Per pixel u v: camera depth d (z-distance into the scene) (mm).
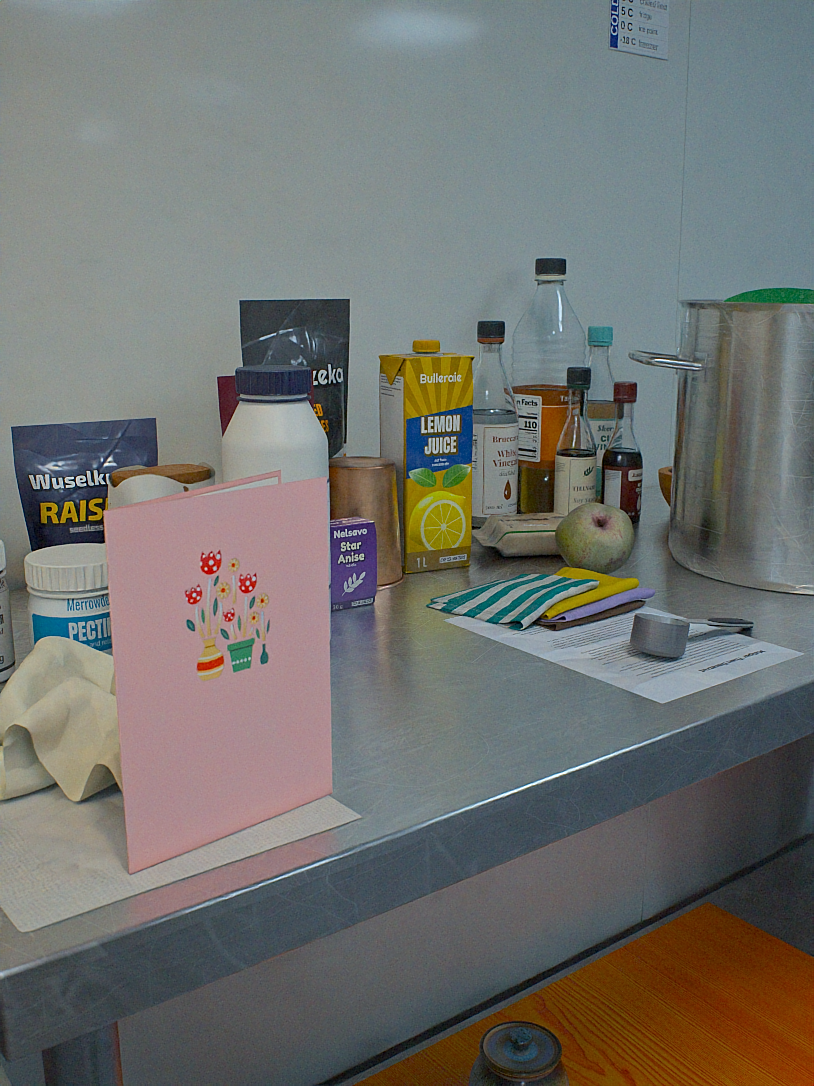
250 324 1019
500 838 613
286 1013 1326
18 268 973
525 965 1585
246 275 1111
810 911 1718
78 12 961
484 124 1258
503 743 675
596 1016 1468
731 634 885
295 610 565
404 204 1212
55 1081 521
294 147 1117
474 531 1183
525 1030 1255
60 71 962
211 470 882
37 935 471
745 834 1881
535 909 1575
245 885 514
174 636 515
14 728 582
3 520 1007
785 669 804
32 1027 457
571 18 1307
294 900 531
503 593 955
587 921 1655
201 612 524
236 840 554
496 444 1220
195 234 1069
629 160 1410
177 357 1082
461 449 1068
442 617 931
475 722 708
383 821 576
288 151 1113
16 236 966
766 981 1539
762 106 1552
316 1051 1368
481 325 1212
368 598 966
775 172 1597
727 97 1503
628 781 674
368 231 1190
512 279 1327
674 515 1106
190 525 511
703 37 1450
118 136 1005
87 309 1018
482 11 1226
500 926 1535
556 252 1362
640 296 1469
